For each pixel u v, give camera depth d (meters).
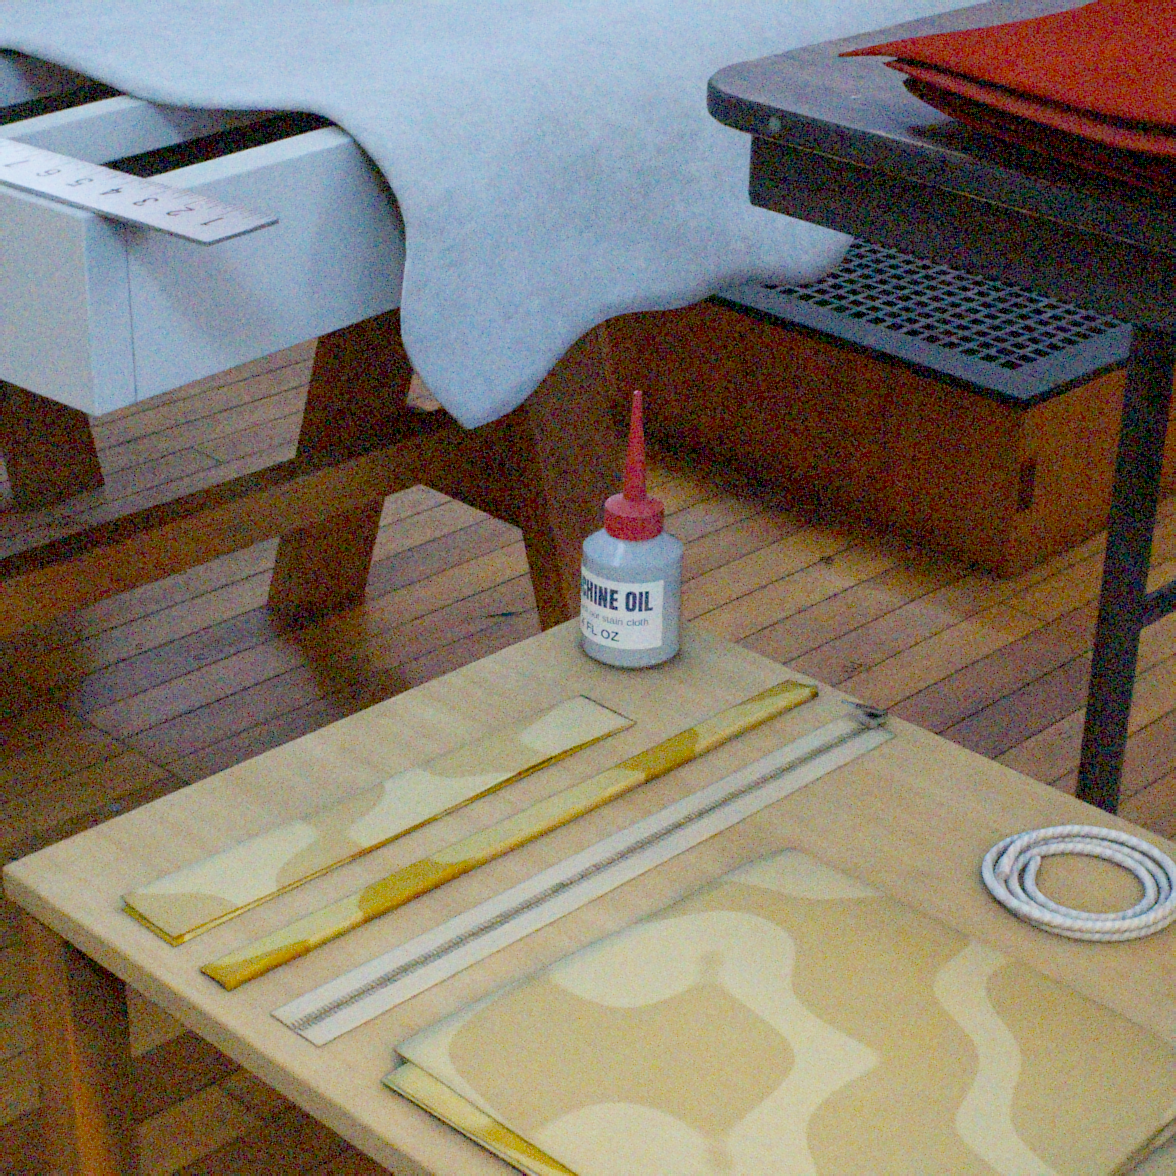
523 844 1.100
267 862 1.078
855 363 2.502
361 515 2.315
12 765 2.096
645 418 2.746
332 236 1.416
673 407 2.709
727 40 1.615
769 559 2.481
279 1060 0.959
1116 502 1.359
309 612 2.350
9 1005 1.793
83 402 1.322
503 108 1.468
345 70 1.497
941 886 1.076
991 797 1.143
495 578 2.431
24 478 2.551
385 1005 0.990
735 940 1.024
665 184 1.548
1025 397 2.368
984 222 1.200
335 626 2.334
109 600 2.374
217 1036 0.985
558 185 1.484
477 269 1.444
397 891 1.055
